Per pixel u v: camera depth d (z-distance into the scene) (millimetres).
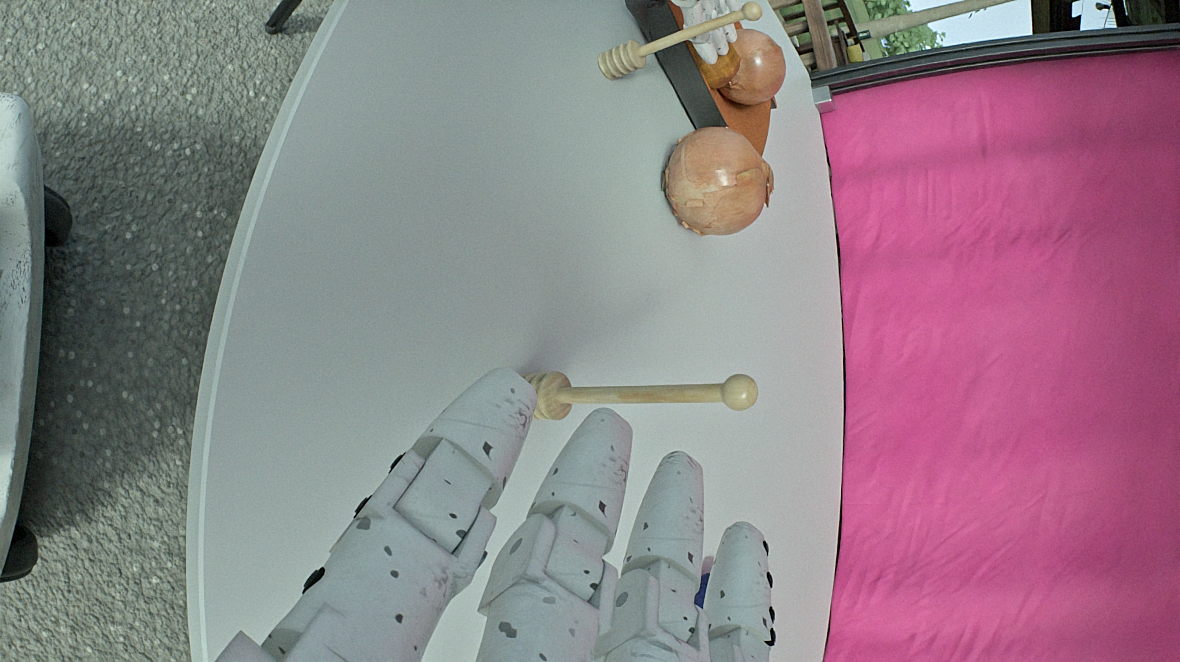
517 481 231
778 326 539
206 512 123
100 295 553
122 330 585
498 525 219
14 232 265
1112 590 431
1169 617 351
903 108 829
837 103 926
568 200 278
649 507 96
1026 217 670
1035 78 658
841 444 767
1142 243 507
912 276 777
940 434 694
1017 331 650
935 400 716
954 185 754
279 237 153
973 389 681
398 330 190
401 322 191
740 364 444
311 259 163
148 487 593
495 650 51
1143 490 447
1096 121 581
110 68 527
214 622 116
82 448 505
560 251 269
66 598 421
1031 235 657
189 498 135
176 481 636
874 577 692
